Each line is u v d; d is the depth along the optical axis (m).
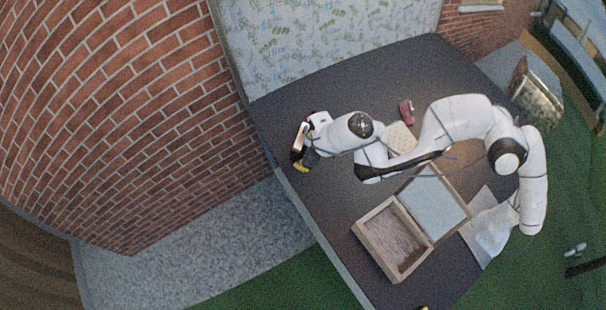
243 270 1.602
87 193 0.854
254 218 1.792
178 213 1.588
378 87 1.164
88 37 0.410
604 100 1.274
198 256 1.651
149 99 0.815
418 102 1.111
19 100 0.240
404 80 1.187
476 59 2.581
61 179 0.651
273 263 1.625
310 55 1.124
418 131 1.030
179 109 0.966
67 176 0.680
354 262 0.791
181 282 1.540
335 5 0.927
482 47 2.371
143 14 0.523
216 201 1.779
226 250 1.677
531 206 0.435
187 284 1.534
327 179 0.947
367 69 1.232
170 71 0.790
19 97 0.234
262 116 1.111
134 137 0.892
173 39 0.689
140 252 1.645
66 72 0.415
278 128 1.072
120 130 0.805
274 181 1.929
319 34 1.037
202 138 1.202
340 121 0.584
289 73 1.150
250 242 1.704
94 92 0.583
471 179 0.900
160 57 0.710
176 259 1.633
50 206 0.643
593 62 1.275
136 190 1.136
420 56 1.294
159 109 0.889
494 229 0.675
